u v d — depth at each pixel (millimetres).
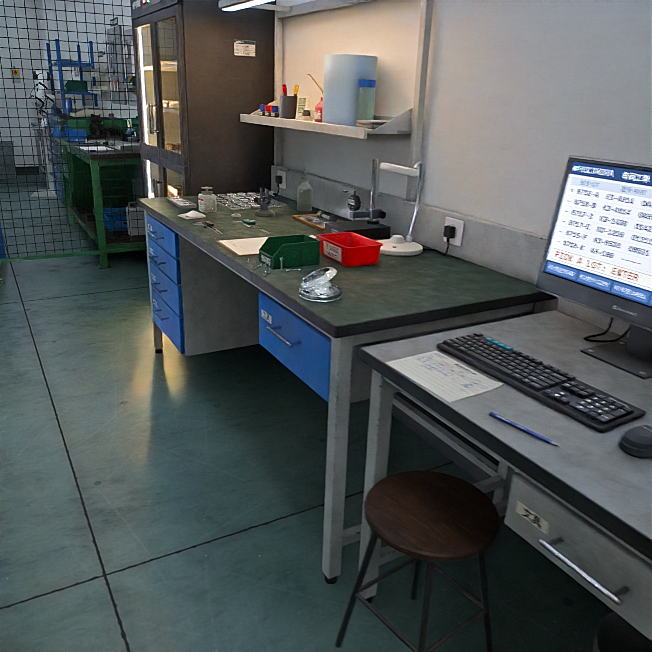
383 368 1343
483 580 1392
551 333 1551
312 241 1868
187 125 2965
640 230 1295
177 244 2561
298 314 1630
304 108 2625
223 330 2802
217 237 2205
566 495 941
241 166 3165
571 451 1026
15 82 8741
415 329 1562
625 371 1343
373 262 1923
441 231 2099
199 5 2806
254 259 1811
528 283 1792
